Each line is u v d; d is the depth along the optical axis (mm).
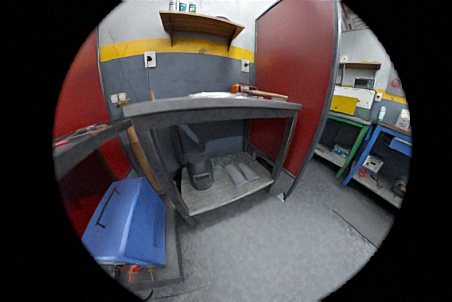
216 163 979
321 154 1174
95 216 168
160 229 391
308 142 538
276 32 487
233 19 531
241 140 1183
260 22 558
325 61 319
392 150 488
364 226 356
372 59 459
